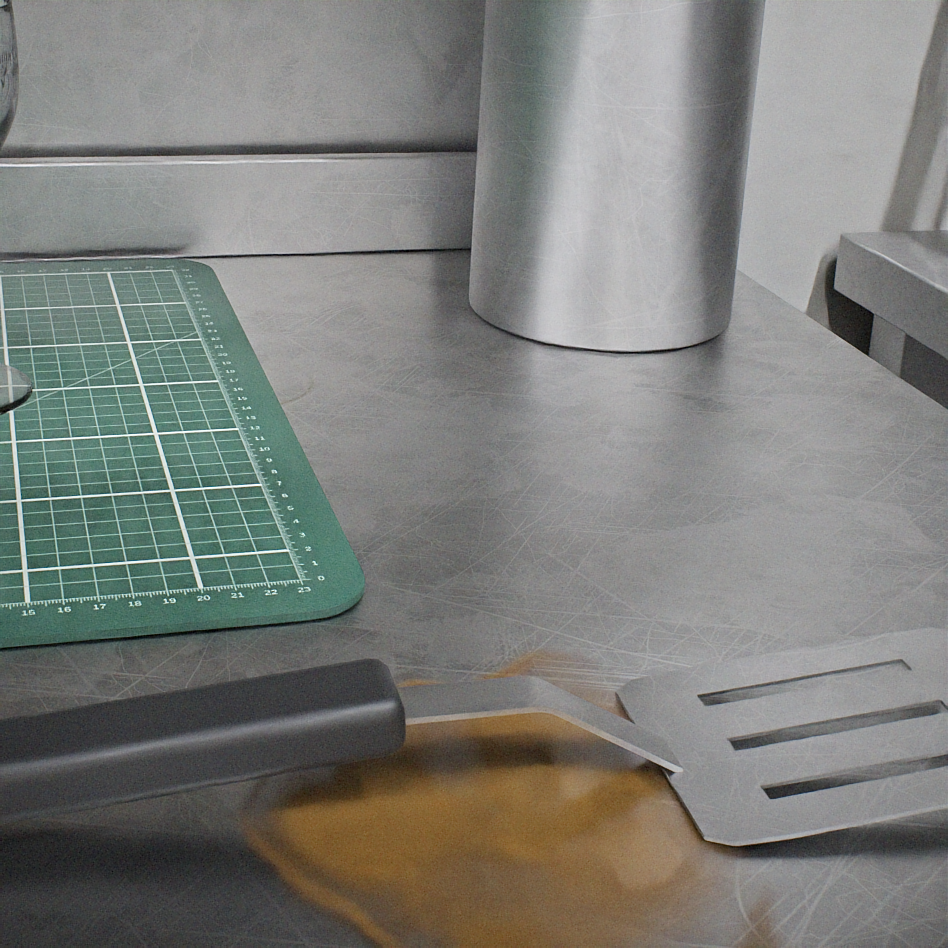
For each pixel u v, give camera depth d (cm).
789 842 39.1
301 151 84.7
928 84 93.2
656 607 49.9
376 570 51.4
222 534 52.5
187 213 81.6
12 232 79.6
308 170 82.5
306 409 63.9
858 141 93.2
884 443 63.3
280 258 83.1
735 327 76.0
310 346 70.8
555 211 70.5
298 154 83.2
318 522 53.7
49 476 56.1
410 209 84.6
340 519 54.7
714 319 73.5
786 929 36.2
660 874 37.6
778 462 61.1
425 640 47.4
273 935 35.2
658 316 71.4
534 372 69.0
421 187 84.4
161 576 49.6
